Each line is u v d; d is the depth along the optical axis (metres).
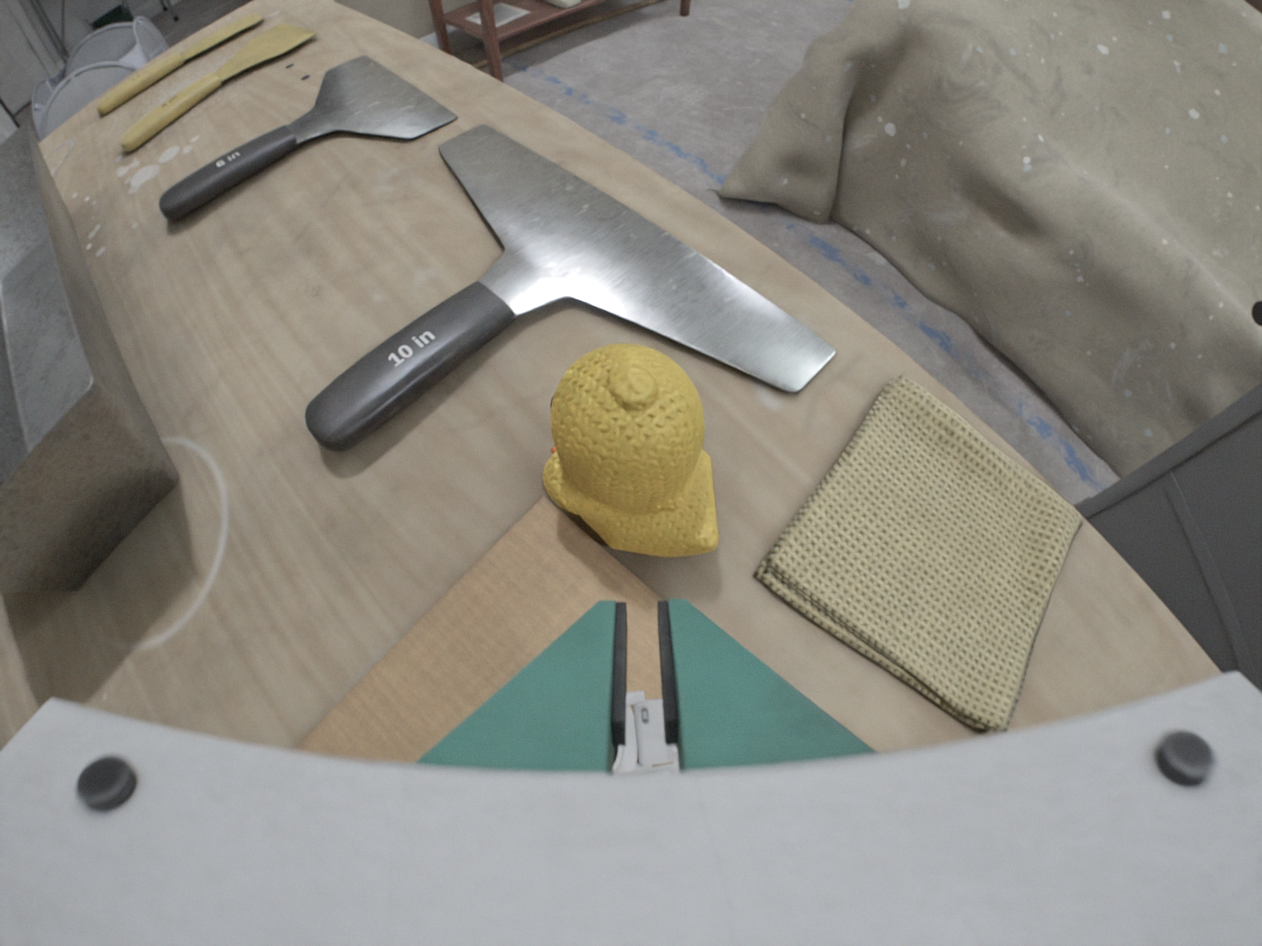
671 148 1.498
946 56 0.880
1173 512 0.568
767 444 0.242
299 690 0.196
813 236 1.372
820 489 0.229
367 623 0.208
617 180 0.306
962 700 0.195
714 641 0.098
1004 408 1.189
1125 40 0.796
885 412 0.244
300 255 0.283
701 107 1.590
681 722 0.078
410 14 1.515
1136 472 0.614
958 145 0.967
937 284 1.270
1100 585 0.218
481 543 0.223
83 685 0.187
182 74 0.393
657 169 1.458
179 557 0.214
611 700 0.087
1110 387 1.026
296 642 0.204
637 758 0.188
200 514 0.223
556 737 0.075
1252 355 0.733
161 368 0.254
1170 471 0.562
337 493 0.229
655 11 1.880
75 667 0.190
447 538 0.223
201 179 0.291
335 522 0.224
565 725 0.078
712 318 0.263
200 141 0.338
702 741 0.074
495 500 0.230
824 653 0.208
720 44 1.773
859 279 1.319
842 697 0.202
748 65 1.715
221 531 0.220
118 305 0.273
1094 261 0.899
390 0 1.427
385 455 0.236
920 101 0.984
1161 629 0.209
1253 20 0.602
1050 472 1.128
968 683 0.198
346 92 0.345
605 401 0.166
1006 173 0.926
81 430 0.158
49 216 0.205
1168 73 0.773
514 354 0.257
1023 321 1.107
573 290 0.265
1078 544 0.226
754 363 0.253
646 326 0.258
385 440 0.239
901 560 0.219
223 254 0.286
